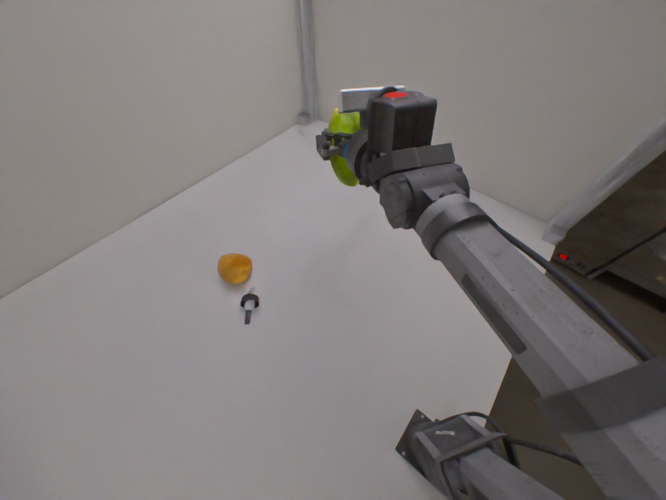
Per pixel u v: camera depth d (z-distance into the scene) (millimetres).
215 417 478
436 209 225
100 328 570
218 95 751
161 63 610
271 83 866
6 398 493
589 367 138
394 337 565
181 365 528
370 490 423
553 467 1081
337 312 596
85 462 441
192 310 595
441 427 361
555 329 153
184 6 589
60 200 598
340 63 855
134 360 533
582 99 553
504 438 309
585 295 173
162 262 669
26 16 438
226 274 597
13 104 475
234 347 549
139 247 695
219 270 606
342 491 422
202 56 668
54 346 548
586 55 511
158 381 511
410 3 635
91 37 505
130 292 620
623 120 535
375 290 629
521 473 247
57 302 604
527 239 723
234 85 772
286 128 1024
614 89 516
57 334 562
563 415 143
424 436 351
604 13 467
